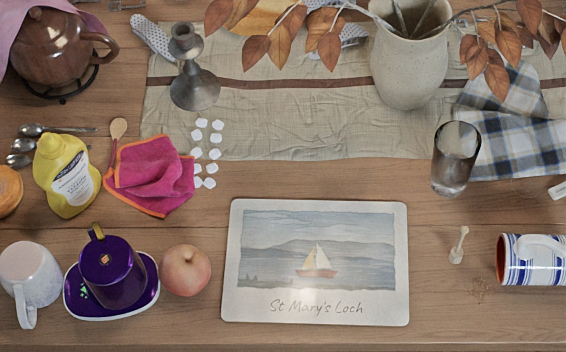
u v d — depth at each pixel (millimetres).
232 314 1338
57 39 1457
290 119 1521
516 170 1442
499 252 1365
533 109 1500
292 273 1369
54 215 1442
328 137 1499
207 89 1541
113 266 1265
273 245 1395
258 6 1543
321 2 1600
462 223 1409
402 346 1324
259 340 1320
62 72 1480
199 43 1444
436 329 1320
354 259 1378
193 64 1483
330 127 1510
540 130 1466
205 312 1346
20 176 1459
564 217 1408
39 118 1542
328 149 1486
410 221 1414
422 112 1519
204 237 1412
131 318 1345
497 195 1433
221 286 1367
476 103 1516
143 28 1583
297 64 1582
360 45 1598
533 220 1407
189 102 1534
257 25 1567
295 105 1536
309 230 1406
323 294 1349
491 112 1485
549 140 1456
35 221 1437
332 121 1516
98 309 1338
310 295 1349
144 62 1597
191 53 1434
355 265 1372
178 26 1418
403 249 1384
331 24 1195
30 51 1451
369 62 1578
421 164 1467
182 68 1582
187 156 1480
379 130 1503
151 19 1648
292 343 1317
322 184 1454
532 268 1292
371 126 1508
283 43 1125
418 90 1442
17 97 1566
